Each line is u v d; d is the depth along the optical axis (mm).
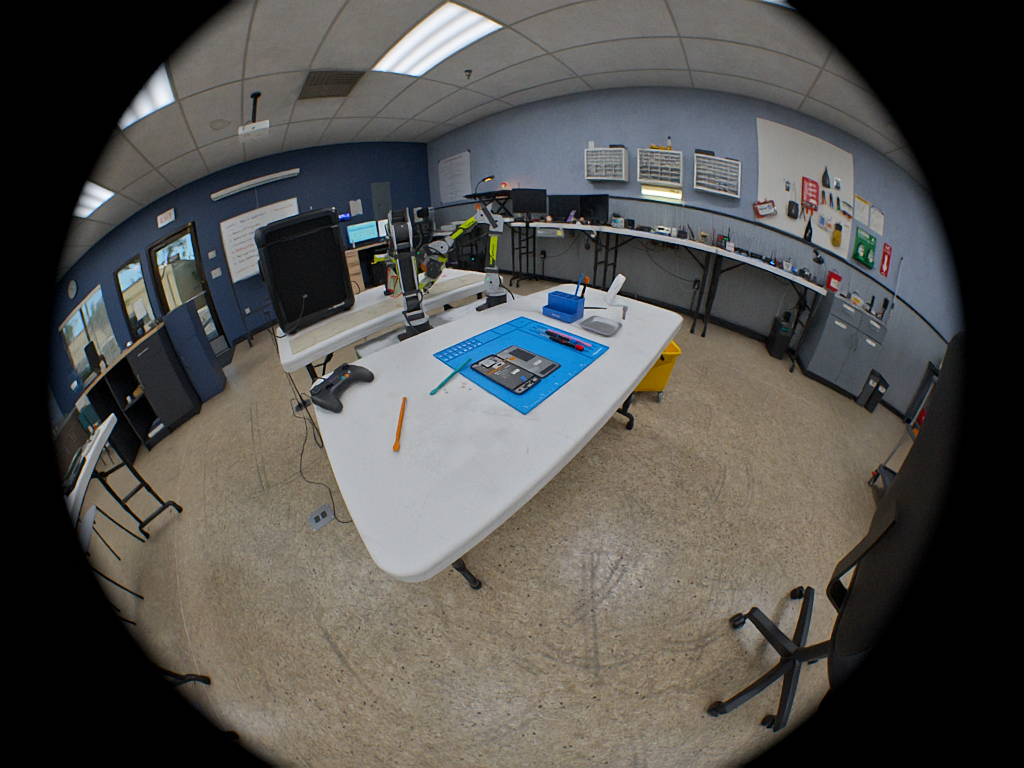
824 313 1135
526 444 418
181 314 1042
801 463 786
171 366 955
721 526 697
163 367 877
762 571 464
